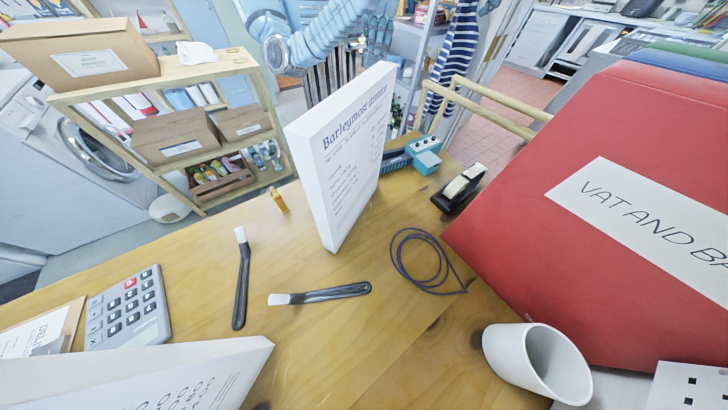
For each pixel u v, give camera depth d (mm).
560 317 267
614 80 146
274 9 464
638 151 151
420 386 271
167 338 289
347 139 217
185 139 1040
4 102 821
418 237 413
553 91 3089
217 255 377
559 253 231
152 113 2010
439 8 1132
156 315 303
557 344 249
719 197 131
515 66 3659
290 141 166
